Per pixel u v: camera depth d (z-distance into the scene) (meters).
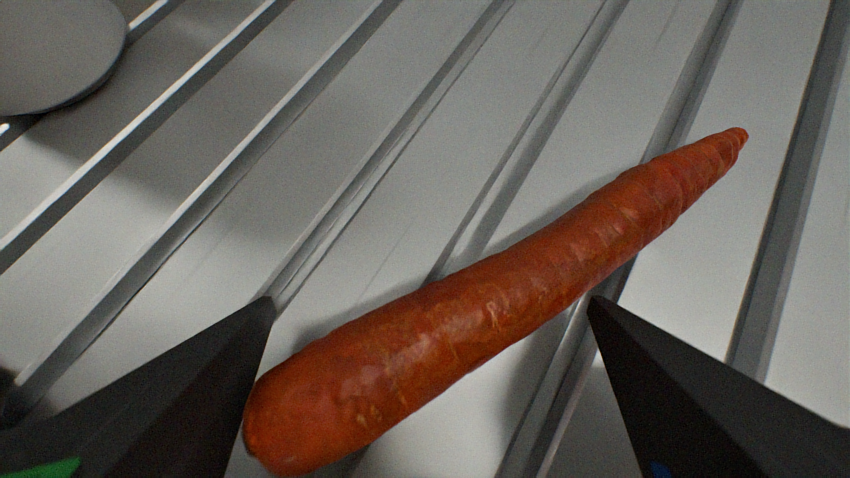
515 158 0.138
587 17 0.149
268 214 0.117
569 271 0.088
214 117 0.132
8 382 0.099
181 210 0.119
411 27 0.148
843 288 0.105
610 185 0.101
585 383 0.097
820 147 0.124
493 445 0.092
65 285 0.110
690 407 0.057
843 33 0.146
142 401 0.058
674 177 0.099
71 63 0.122
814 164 0.122
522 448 0.102
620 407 0.078
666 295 0.106
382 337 0.077
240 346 0.078
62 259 0.113
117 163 0.134
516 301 0.084
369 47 0.144
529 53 0.142
